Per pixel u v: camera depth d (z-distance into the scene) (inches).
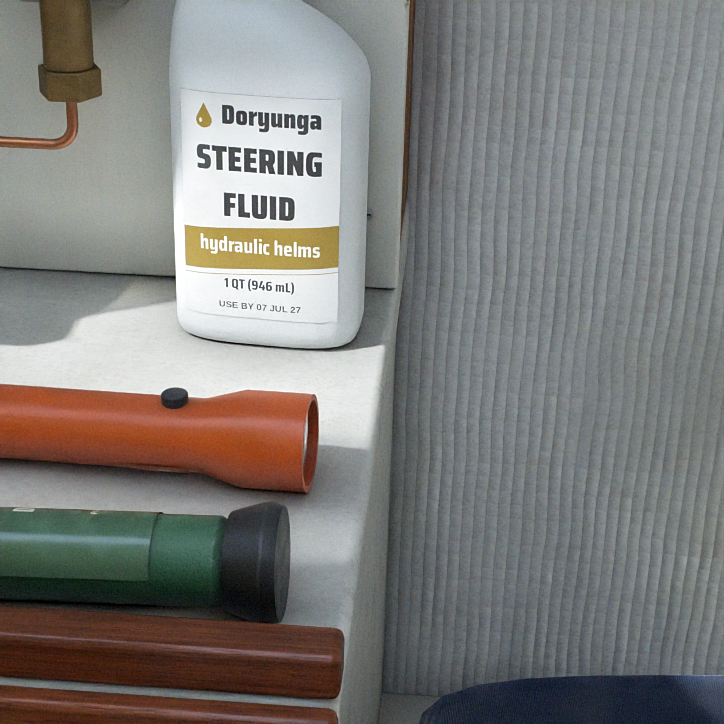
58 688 23.43
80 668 23.16
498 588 48.52
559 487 46.64
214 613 25.06
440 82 41.12
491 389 45.27
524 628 49.16
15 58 34.79
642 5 39.76
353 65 31.12
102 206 36.30
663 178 41.87
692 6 39.67
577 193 42.26
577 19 40.06
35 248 36.94
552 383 45.03
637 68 40.53
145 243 36.65
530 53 40.57
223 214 32.34
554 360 44.67
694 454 45.75
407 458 46.59
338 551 26.76
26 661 23.18
